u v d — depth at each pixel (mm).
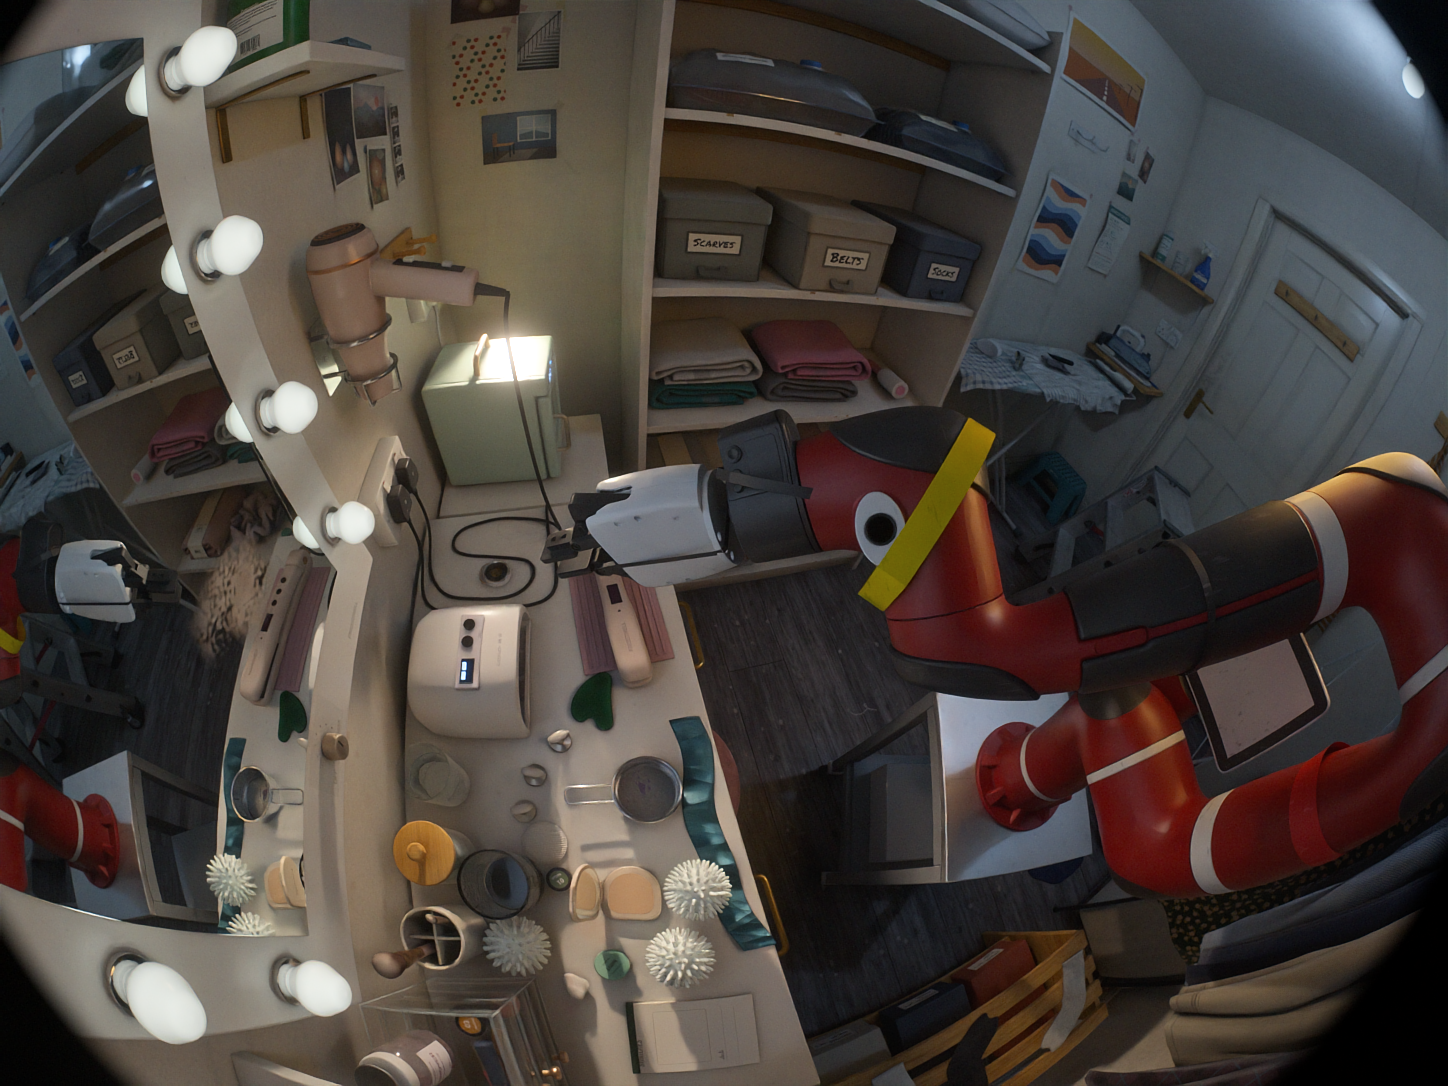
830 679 1432
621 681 634
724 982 353
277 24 125
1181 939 322
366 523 393
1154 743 310
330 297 360
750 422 326
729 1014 316
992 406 1520
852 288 891
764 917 418
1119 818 289
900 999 634
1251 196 732
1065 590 243
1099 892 759
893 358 1363
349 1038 132
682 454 1406
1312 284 613
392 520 582
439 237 904
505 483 946
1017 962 589
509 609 608
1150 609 182
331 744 292
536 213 941
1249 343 1020
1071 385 1327
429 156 749
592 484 970
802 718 1331
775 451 312
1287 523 129
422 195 749
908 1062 374
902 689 1416
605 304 1167
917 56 764
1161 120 842
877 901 925
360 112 406
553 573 749
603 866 449
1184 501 1138
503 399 790
